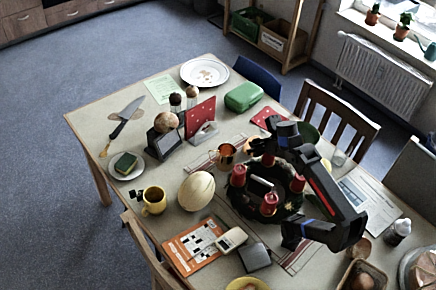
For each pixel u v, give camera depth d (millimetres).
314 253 1169
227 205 1285
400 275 1104
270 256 1152
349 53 2771
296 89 3012
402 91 2527
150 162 1402
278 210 1217
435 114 2494
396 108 2632
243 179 1246
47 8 3215
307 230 999
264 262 1115
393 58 2504
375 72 2647
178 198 1215
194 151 1459
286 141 988
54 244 1867
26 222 1943
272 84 1778
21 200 2045
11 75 2921
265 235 1208
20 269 1737
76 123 1525
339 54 3000
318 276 1109
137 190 1304
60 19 3389
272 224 1241
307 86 1558
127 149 1441
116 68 3057
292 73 3176
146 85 1737
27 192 2091
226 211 1270
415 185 1376
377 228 1240
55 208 2033
